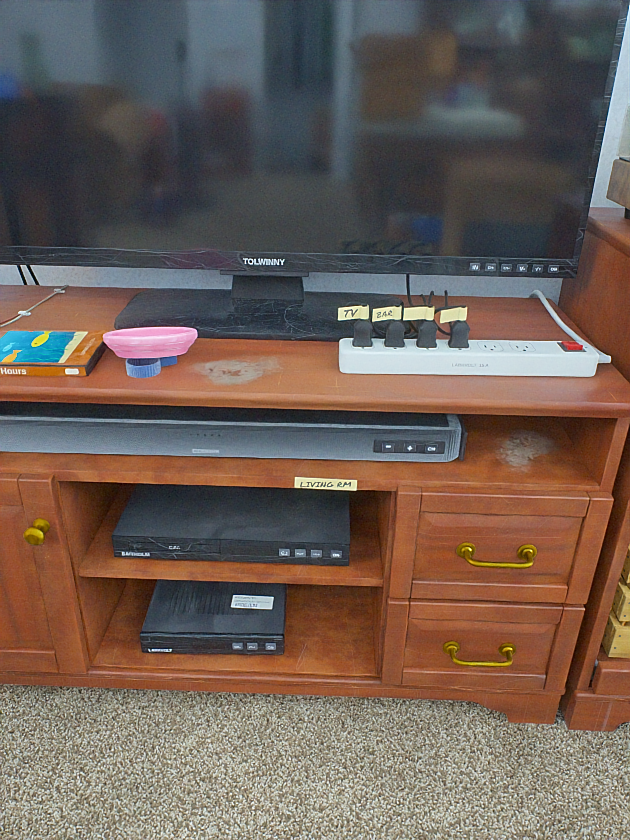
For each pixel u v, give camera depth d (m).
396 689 1.096
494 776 1.048
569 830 0.975
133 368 0.874
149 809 0.990
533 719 1.119
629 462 0.917
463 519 0.931
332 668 1.106
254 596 1.183
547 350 0.902
